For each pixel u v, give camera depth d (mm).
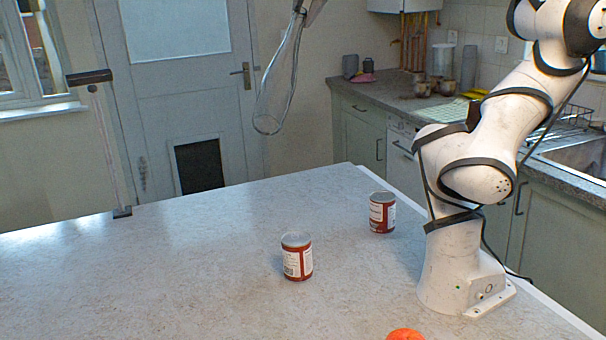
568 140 1807
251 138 3109
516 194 1745
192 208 1528
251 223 1412
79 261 1273
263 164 3212
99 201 2889
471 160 821
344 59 3001
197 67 2815
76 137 2707
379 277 1129
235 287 1125
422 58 3087
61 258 1292
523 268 1796
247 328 992
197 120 2941
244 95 2984
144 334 993
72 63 2562
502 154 818
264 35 2893
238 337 969
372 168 2848
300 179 1692
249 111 3035
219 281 1151
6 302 1124
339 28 3057
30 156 2653
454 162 847
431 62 3004
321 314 1019
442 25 2829
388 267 1164
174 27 2701
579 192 1438
